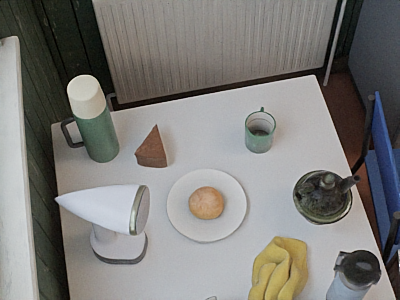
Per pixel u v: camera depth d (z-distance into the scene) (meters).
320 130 1.717
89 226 1.585
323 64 2.640
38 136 1.680
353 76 2.634
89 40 2.217
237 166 1.665
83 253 1.549
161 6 2.025
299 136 1.709
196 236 1.551
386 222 1.888
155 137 1.636
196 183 1.633
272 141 1.661
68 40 2.191
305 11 2.196
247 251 1.546
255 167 1.663
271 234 1.567
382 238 1.862
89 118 1.479
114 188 1.338
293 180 1.642
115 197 1.319
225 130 1.722
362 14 2.381
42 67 1.980
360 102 2.641
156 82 2.375
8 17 1.553
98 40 2.227
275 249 1.505
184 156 1.683
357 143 2.547
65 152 1.696
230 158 1.678
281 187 1.632
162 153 1.612
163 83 2.391
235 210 1.591
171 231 1.576
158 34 2.138
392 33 2.136
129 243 1.505
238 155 1.682
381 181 1.958
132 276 1.517
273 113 1.747
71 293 1.497
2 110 1.336
